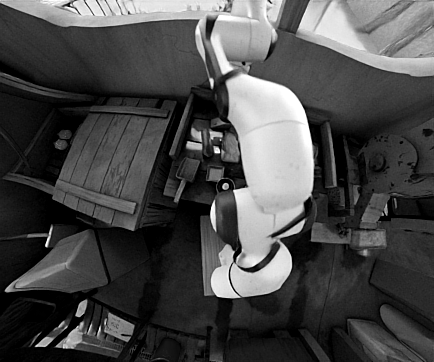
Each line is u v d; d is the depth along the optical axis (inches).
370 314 40.94
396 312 39.33
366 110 24.75
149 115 31.56
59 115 38.15
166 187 26.54
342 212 27.22
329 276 46.91
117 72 28.90
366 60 16.62
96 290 42.20
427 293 33.34
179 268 47.92
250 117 6.95
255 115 6.74
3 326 30.61
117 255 32.44
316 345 32.20
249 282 9.17
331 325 39.95
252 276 8.57
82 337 37.07
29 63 26.16
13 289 16.71
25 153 30.59
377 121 25.93
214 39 8.06
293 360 26.14
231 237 8.75
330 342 38.12
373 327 37.89
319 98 27.21
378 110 23.11
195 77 29.25
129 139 30.07
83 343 36.45
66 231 43.43
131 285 44.95
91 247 25.27
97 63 25.57
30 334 24.85
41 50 22.68
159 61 25.90
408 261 47.31
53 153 38.32
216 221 9.00
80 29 18.26
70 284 20.60
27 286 17.26
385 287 38.95
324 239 38.02
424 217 19.81
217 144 29.47
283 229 8.64
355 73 18.46
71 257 19.39
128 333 32.89
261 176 6.55
